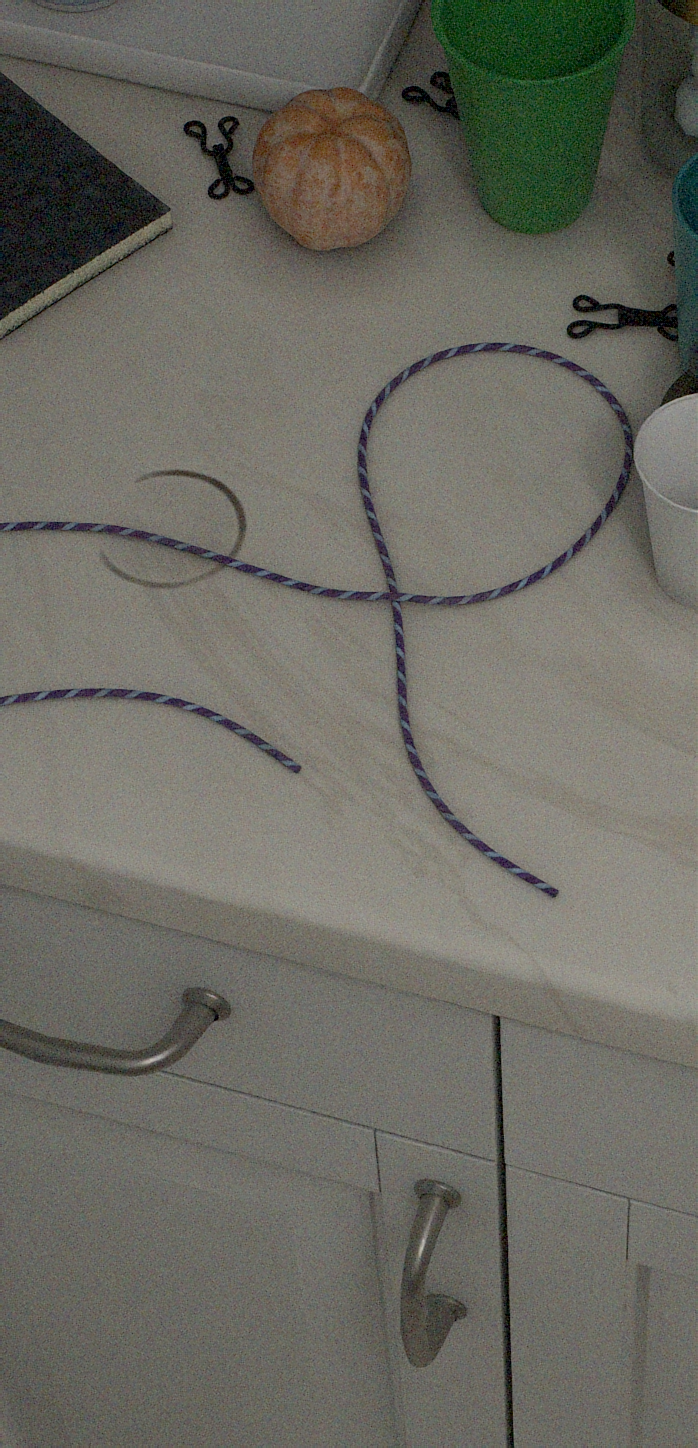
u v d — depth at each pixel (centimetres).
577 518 133.9
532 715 128.5
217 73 144.8
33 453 135.2
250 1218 150.5
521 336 139.2
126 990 135.6
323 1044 134.5
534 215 141.0
